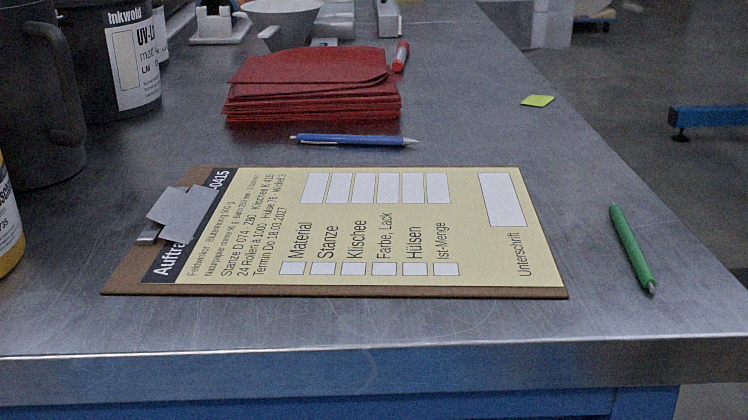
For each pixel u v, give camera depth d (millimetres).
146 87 832
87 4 744
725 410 1615
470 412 474
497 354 424
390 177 640
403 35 1215
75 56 769
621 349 425
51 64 622
